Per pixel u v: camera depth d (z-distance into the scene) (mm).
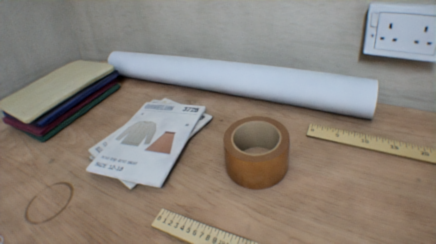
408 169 361
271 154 357
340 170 381
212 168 419
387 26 430
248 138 440
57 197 398
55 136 553
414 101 496
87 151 494
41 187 420
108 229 340
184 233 321
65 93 569
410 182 341
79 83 608
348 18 497
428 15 390
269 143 434
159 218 344
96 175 433
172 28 744
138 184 407
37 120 522
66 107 568
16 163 484
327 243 290
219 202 361
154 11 750
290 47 589
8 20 797
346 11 493
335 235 297
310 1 521
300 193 356
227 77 572
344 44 523
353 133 441
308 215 325
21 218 366
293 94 506
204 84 611
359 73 533
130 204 374
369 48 463
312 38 554
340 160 398
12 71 834
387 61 492
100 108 638
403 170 361
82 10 928
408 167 364
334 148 422
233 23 637
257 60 650
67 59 1019
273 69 534
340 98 462
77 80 623
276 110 538
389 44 441
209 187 386
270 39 606
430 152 376
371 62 510
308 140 448
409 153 382
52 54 958
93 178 428
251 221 330
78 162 468
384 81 512
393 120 462
